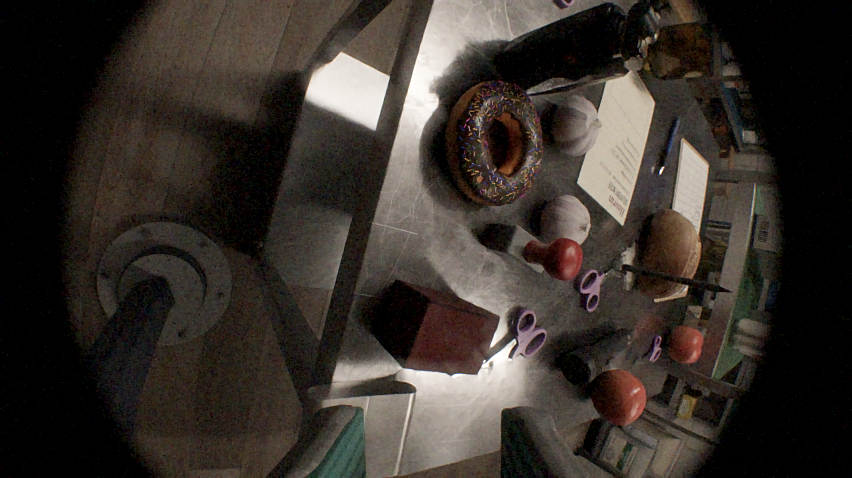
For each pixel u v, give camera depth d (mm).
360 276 240
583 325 434
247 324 991
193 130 832
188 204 855
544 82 256
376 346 257
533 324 354
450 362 233
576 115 299
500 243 284
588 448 2628
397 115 238
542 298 369
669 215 471
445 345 228
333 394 224
